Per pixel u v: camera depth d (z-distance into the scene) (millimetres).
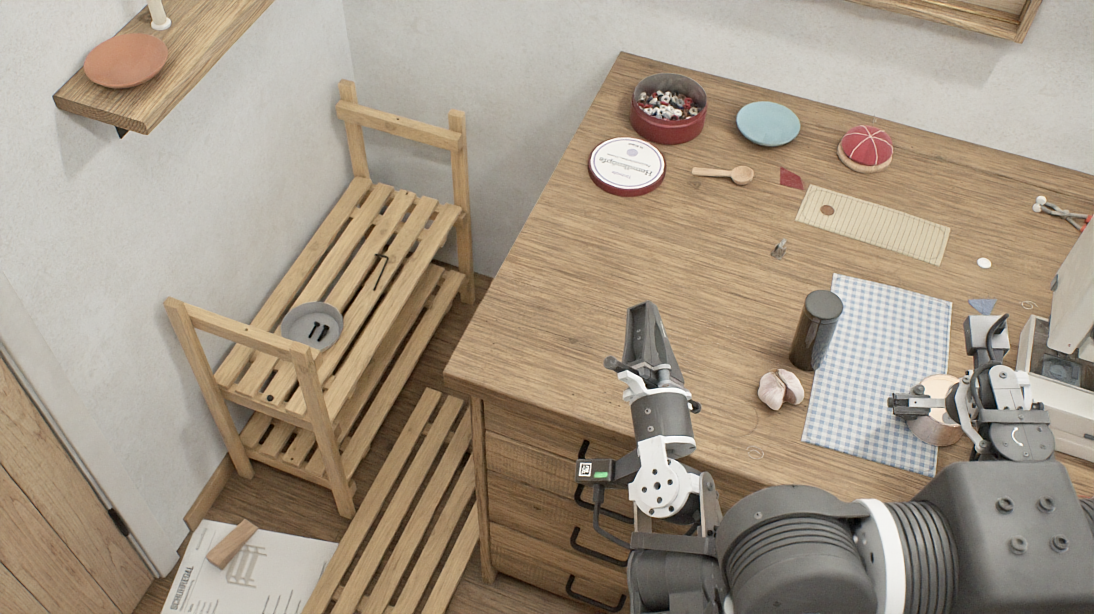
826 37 1619
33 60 1267
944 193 1580
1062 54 1484
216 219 1787
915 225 1535
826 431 1313
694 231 1529
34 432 1495
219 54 1386
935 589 704
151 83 1326
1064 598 669
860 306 1440
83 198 1438
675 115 1667
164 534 1923
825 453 1295
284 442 2043
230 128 1740
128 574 1872
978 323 1128
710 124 1676
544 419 1364
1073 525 699
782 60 1684
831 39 1619
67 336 1498
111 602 1845
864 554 747
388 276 2020
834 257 1498
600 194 1577
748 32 1669
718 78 1748
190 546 2022
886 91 1650
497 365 1379
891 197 1574
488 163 2155
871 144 1585
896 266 1487
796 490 748
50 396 1484
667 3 1688
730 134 1661
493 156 2132
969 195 1577
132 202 1548
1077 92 1519
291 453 2026
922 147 1644
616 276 1475
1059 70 1504
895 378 1364
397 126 1996
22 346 1392
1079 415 1230
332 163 2147
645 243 1515
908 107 1656
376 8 1948
